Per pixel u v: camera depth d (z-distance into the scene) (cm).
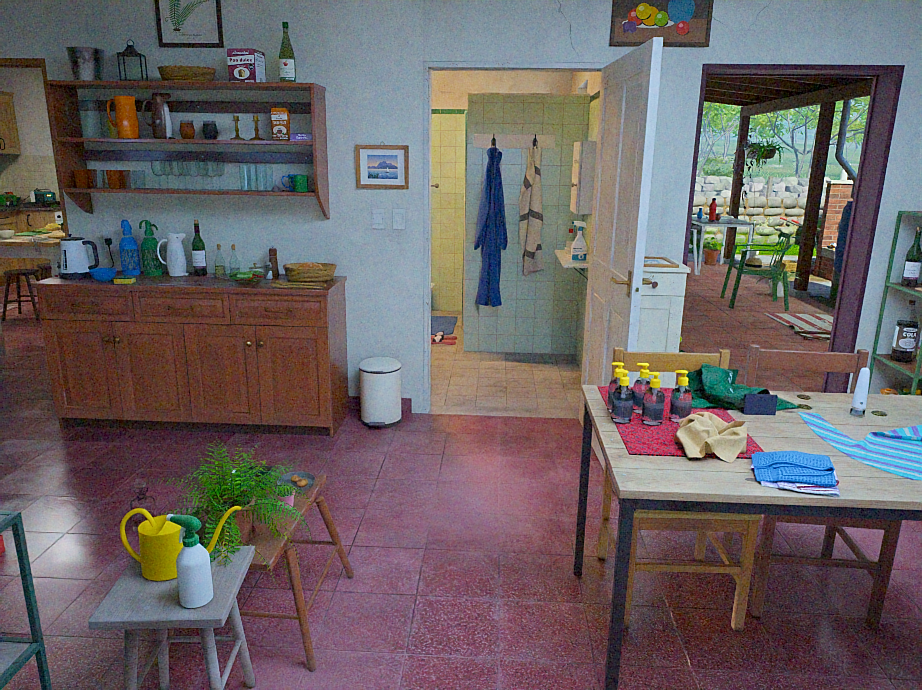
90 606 237.5
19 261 811.1
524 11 357.5
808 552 277.0
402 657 215.5
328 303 362.0
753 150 927.6
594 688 204.0
